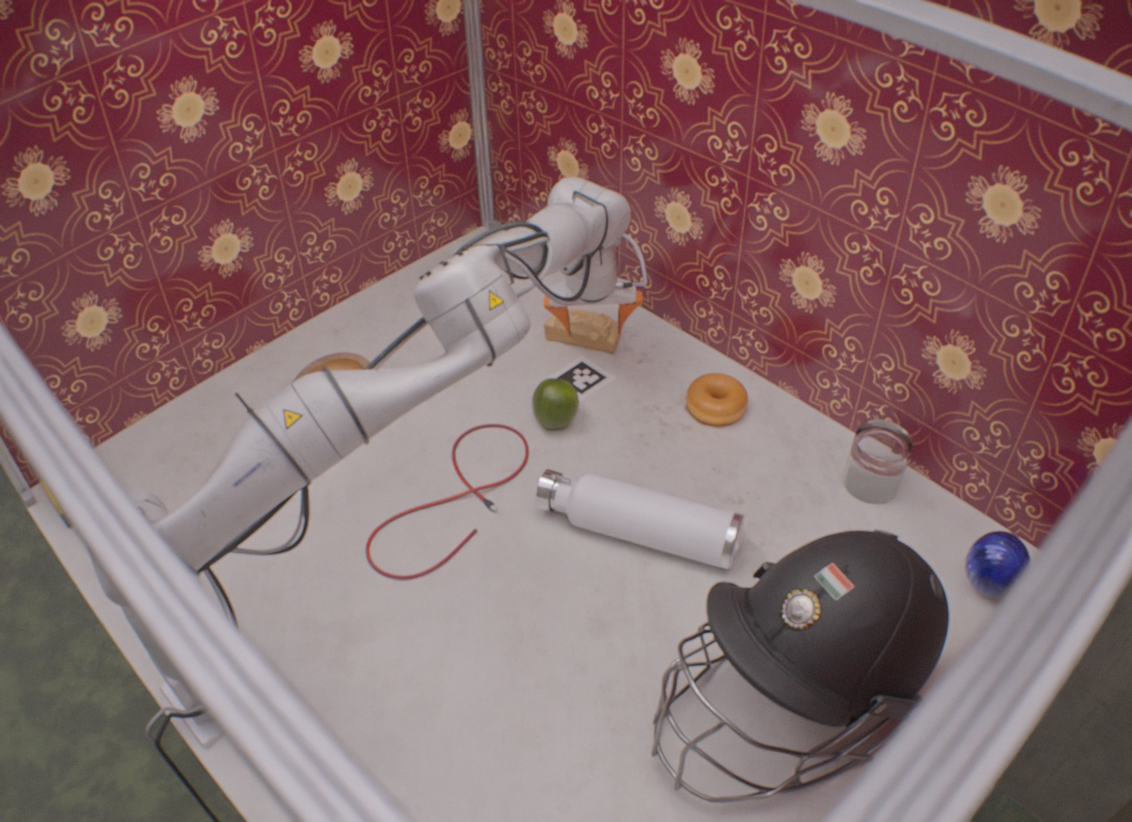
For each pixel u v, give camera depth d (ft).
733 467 4.471
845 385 4.478
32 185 3.698
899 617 2.990
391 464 4.544
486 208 5.771
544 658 3.803
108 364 4.496
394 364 5.037
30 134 3.564
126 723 6.629
